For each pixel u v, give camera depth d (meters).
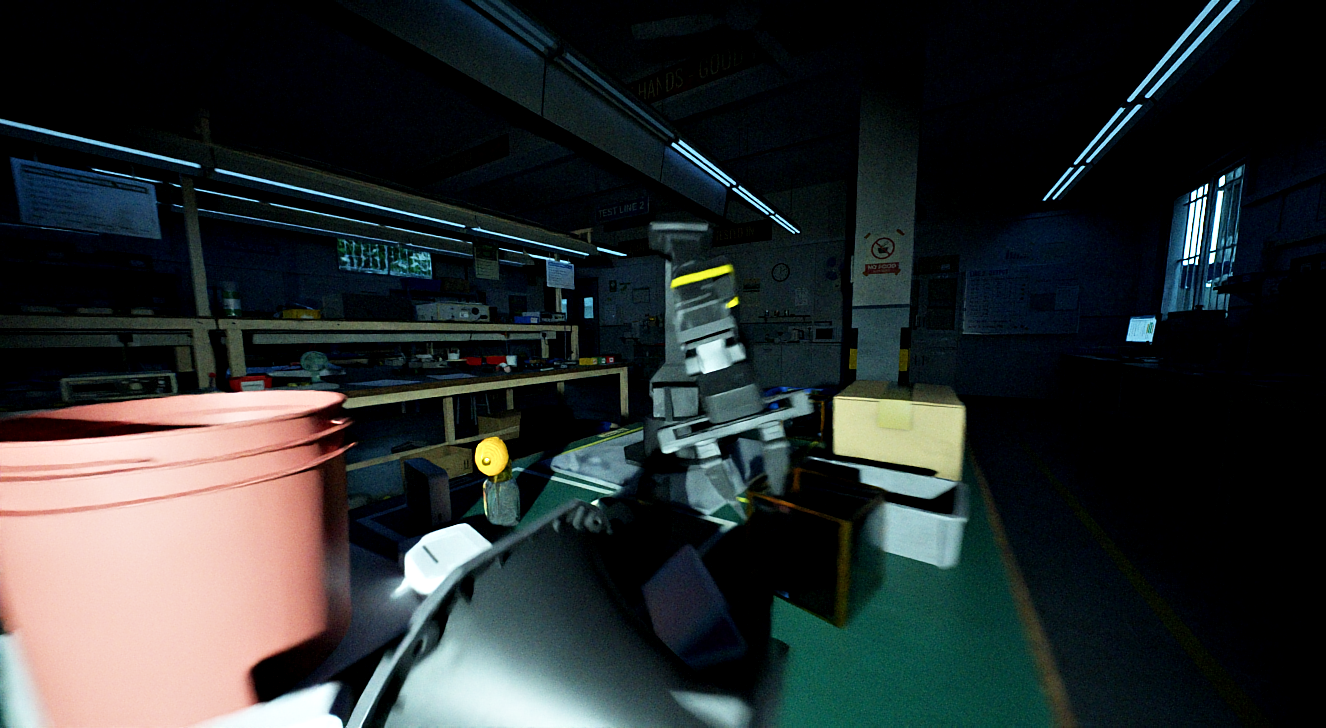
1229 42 2.702
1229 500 2.079
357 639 0.339
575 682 0.171
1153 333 3.872
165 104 4.204
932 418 0.669
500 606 0.179
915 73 2.617
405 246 3.364
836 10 2.839
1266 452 2.849
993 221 5.429
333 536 0.316
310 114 4.408
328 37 3.271
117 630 0.229
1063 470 2.950
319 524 0.301
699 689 0.174
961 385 5.816
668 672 0.185
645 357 8.283
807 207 6.679
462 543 0.448
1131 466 2.465
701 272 0.457
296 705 0.199
